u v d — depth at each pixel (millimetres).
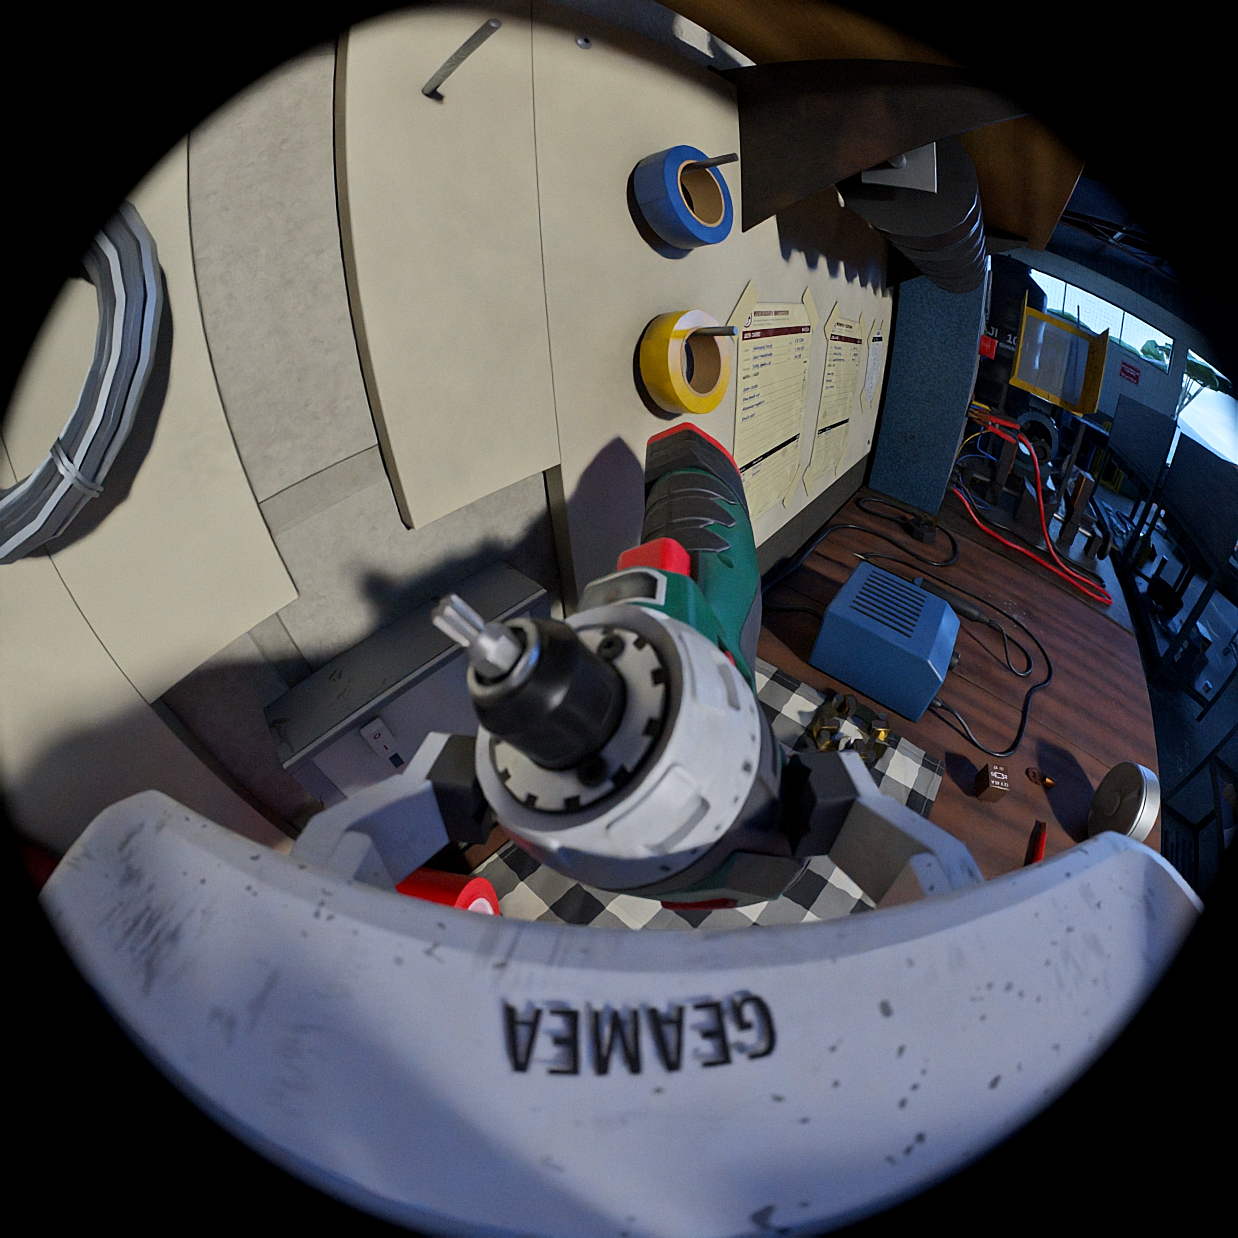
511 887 302
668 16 87
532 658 58
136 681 94
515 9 50
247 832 151
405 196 95
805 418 421
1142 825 175
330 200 87
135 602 88
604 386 213
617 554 286
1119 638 446
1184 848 513
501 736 59
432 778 76
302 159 67
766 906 282
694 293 224
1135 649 422
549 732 60
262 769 169
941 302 497
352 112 58
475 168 104
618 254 174
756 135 162
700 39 110
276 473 131
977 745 358
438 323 136
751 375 307
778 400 357
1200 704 956
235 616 124
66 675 66
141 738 98
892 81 81
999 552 639
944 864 54
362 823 62
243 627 128
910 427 676
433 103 73
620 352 209
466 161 100
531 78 85
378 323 119
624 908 289
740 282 247
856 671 418
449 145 91
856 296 401
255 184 61
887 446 731
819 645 438
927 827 63
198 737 135
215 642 120
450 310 136
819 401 432
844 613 401
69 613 65
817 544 641
